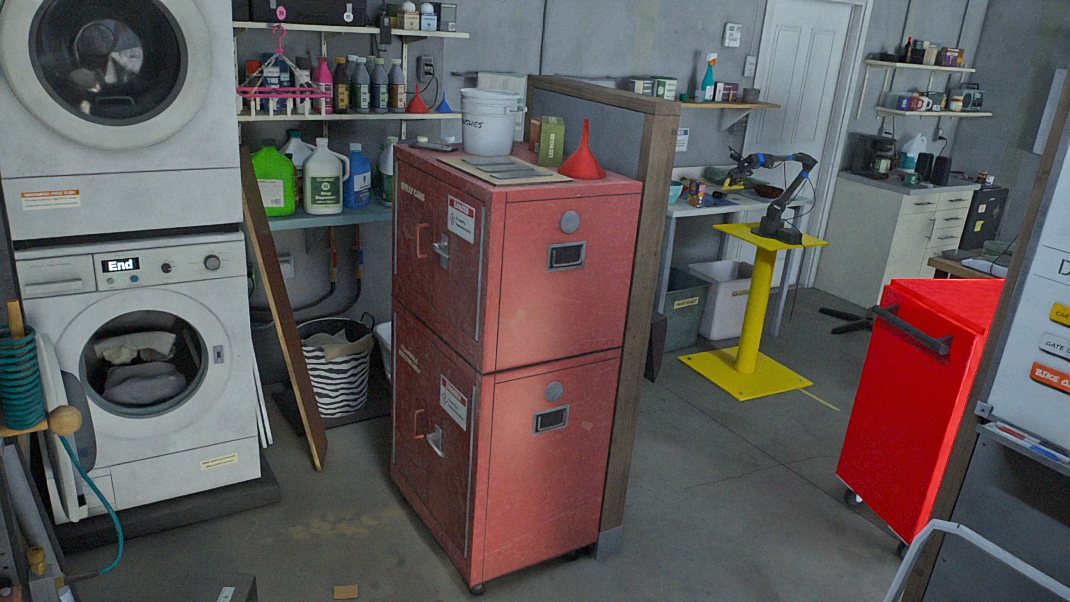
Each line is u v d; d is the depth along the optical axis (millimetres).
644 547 2778
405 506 2899
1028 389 1469
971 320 2462
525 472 2352
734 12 4449
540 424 2311
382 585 2494
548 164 2297
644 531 2866
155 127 2199
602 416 2448
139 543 2581
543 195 2025
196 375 2657
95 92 2593
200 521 2713
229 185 2422
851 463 3006
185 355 3008
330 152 3089
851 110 5328
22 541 1238
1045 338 1424
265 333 3606
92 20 2521
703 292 4407
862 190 5318
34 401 1038
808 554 2804
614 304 2303
